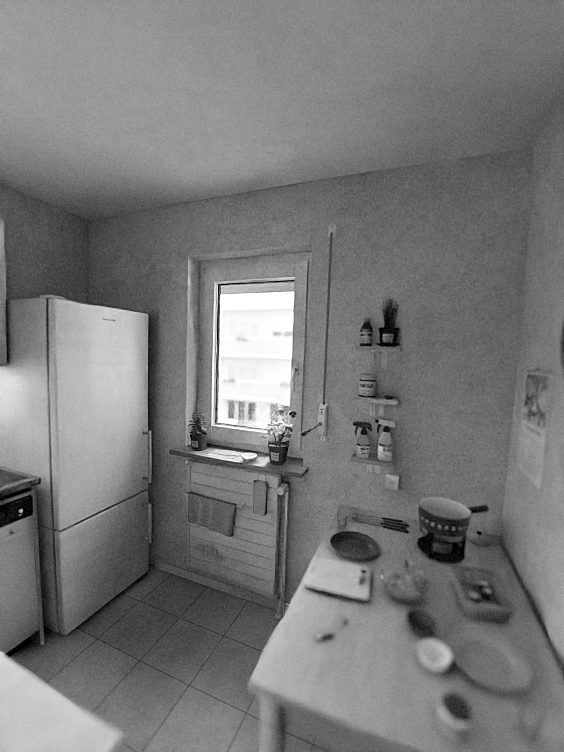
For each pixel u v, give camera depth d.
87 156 1.539
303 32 0.903
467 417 1.508
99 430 1.765
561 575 0.892
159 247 2.106
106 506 1.835
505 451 1.458
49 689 0.678
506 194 1.395
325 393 1.734
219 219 1.929
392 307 1.540
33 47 0.959
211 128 1.325
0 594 1.420
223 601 1.988
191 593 2.043
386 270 1.601
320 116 1.236
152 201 2.006
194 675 1.508
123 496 1.945
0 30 0.902
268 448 1.844
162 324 2.134
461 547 1.304
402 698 0.736
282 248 1.821
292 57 0.985
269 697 0.749
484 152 1.402
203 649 1.649
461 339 1.498
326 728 0.743
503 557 1.299
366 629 0.932
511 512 1.357
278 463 1.816
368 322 1.571
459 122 1.230
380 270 1.611
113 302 2.284
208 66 1.027
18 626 1.495
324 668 0.807
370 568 1.212
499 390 1.453
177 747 1.212
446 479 1.557
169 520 2.216
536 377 1.177
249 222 1.858
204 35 0.920
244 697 1.416
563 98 1.060
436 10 0.822
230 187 1.808
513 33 0.868
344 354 1.704
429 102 1.140
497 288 1.432
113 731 0.607
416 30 0.880
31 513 1.529
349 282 1.671
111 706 1.347
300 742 1.248
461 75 1.018
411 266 1.558
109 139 1.409
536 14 0.812
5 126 1.324
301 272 1.866
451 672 0.802
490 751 0.628
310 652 0.852
